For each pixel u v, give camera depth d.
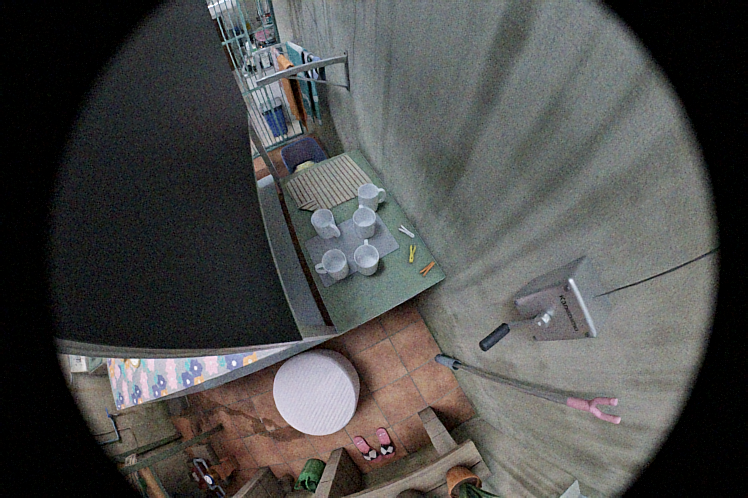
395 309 1.379
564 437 0.304
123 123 0.069
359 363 1.234
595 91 0.098
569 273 0.208
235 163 0.466
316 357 0.947
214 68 0.372
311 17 0.553
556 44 0.098
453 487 0.425
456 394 1.160
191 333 0.137
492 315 0.548
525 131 0.228
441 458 0.562
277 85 1.642
